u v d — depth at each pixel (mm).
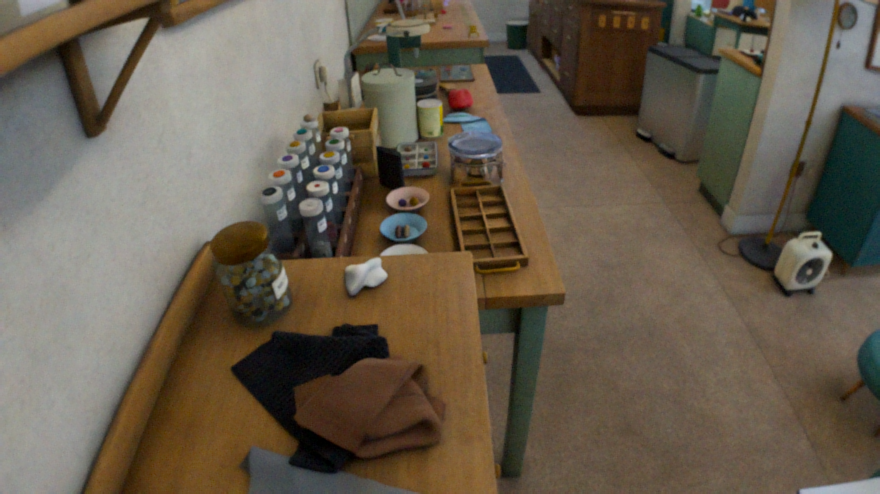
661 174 2831
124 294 512
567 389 1631
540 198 2642
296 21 1251
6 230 325
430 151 1323
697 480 1297
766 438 1375
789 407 1456
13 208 335
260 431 495
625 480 1332
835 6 1395
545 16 4139
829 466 1237
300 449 473
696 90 2643
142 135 557
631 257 2198
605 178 2802
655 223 2413
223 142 813
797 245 1826
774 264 2062
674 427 1464
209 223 755
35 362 350
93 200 459
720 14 3851
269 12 1032
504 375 1698
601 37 3208
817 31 1640
